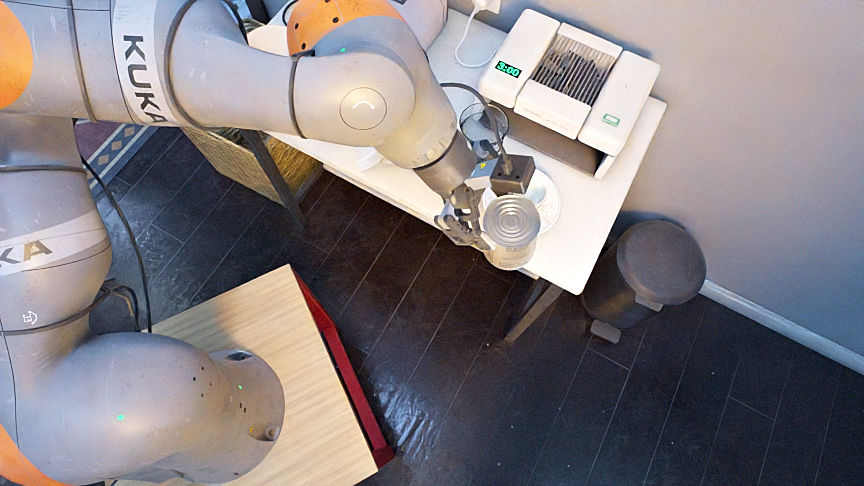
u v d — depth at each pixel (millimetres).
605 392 1558
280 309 1016
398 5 1039
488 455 1479
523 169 558
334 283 1668
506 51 953
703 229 1415
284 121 455
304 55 434
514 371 1575
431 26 1070
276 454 912
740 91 989
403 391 1542
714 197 1282
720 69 971
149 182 1793
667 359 1604
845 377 1598
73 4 416
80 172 537
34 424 514
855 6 766
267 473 900
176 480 891
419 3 1049
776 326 1623
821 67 869
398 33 466
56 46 411
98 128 1870
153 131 1872
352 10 453
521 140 1023
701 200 1316
